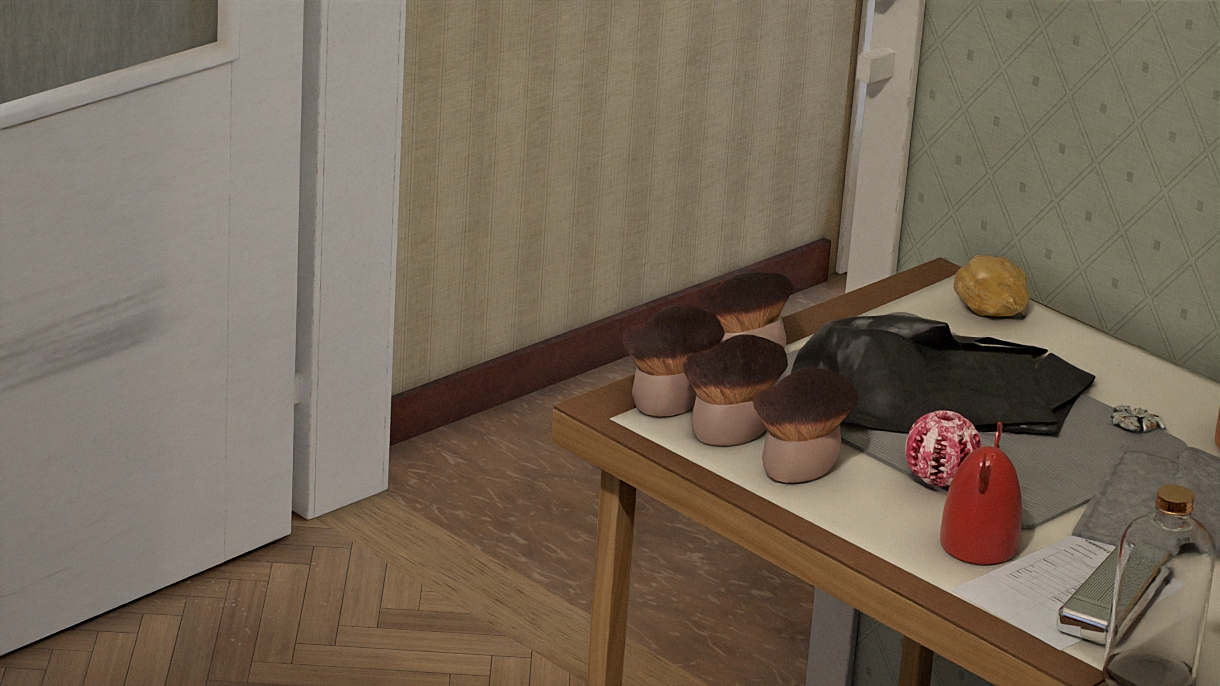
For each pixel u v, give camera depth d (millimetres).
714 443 3265
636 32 4993
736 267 5354
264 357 4505
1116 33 3482
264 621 4476
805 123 5344
